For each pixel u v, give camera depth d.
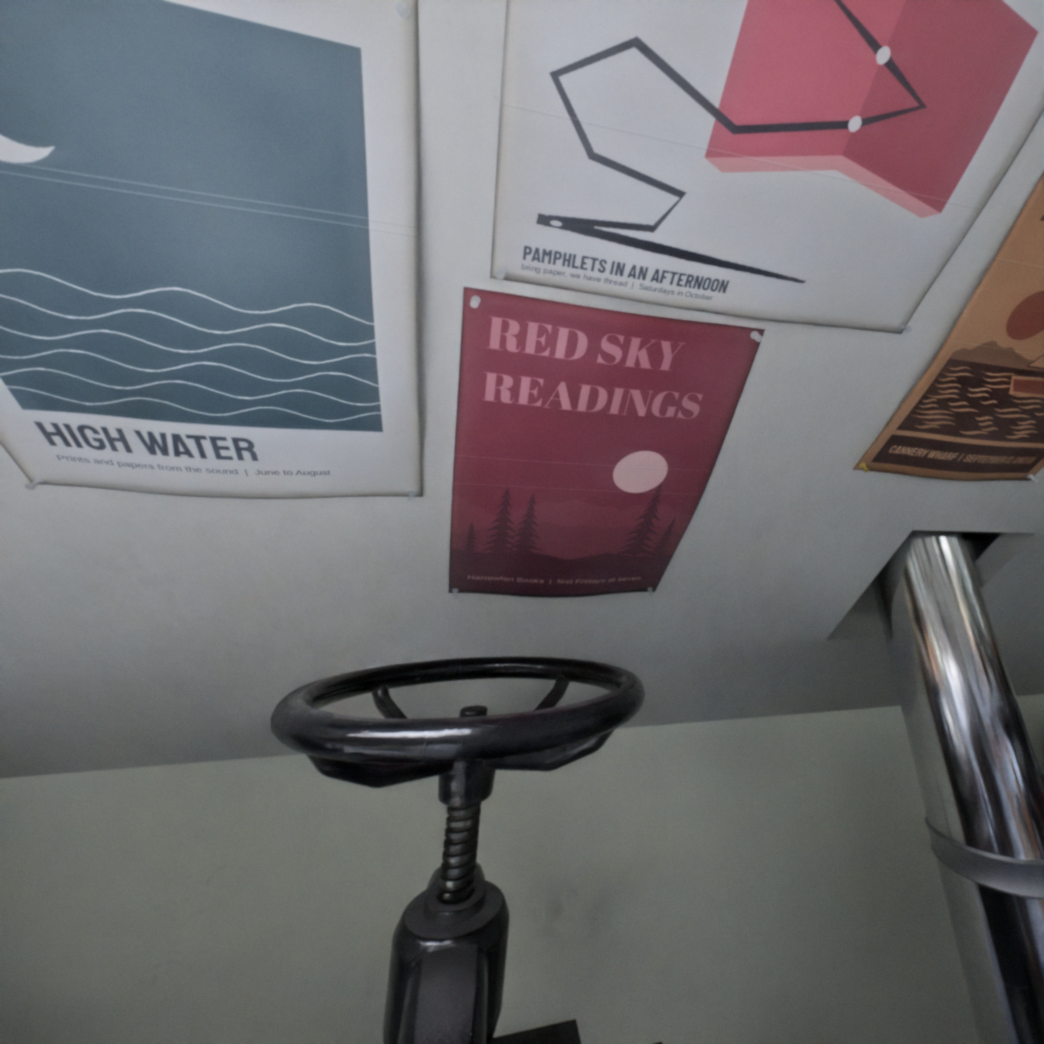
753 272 0.487
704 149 0.414
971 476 0.743
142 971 0.773
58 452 0.494
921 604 0.866
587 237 0.450
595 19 0.355
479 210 0.431
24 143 0.344
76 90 0.332
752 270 0.485
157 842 0.837
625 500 0.645
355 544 0.640
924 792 0.814
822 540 0.797
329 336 0.456
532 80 0.371
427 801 0.950
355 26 0.346
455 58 0.368
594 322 0.499
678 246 0.461
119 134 0.349
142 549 0.590
